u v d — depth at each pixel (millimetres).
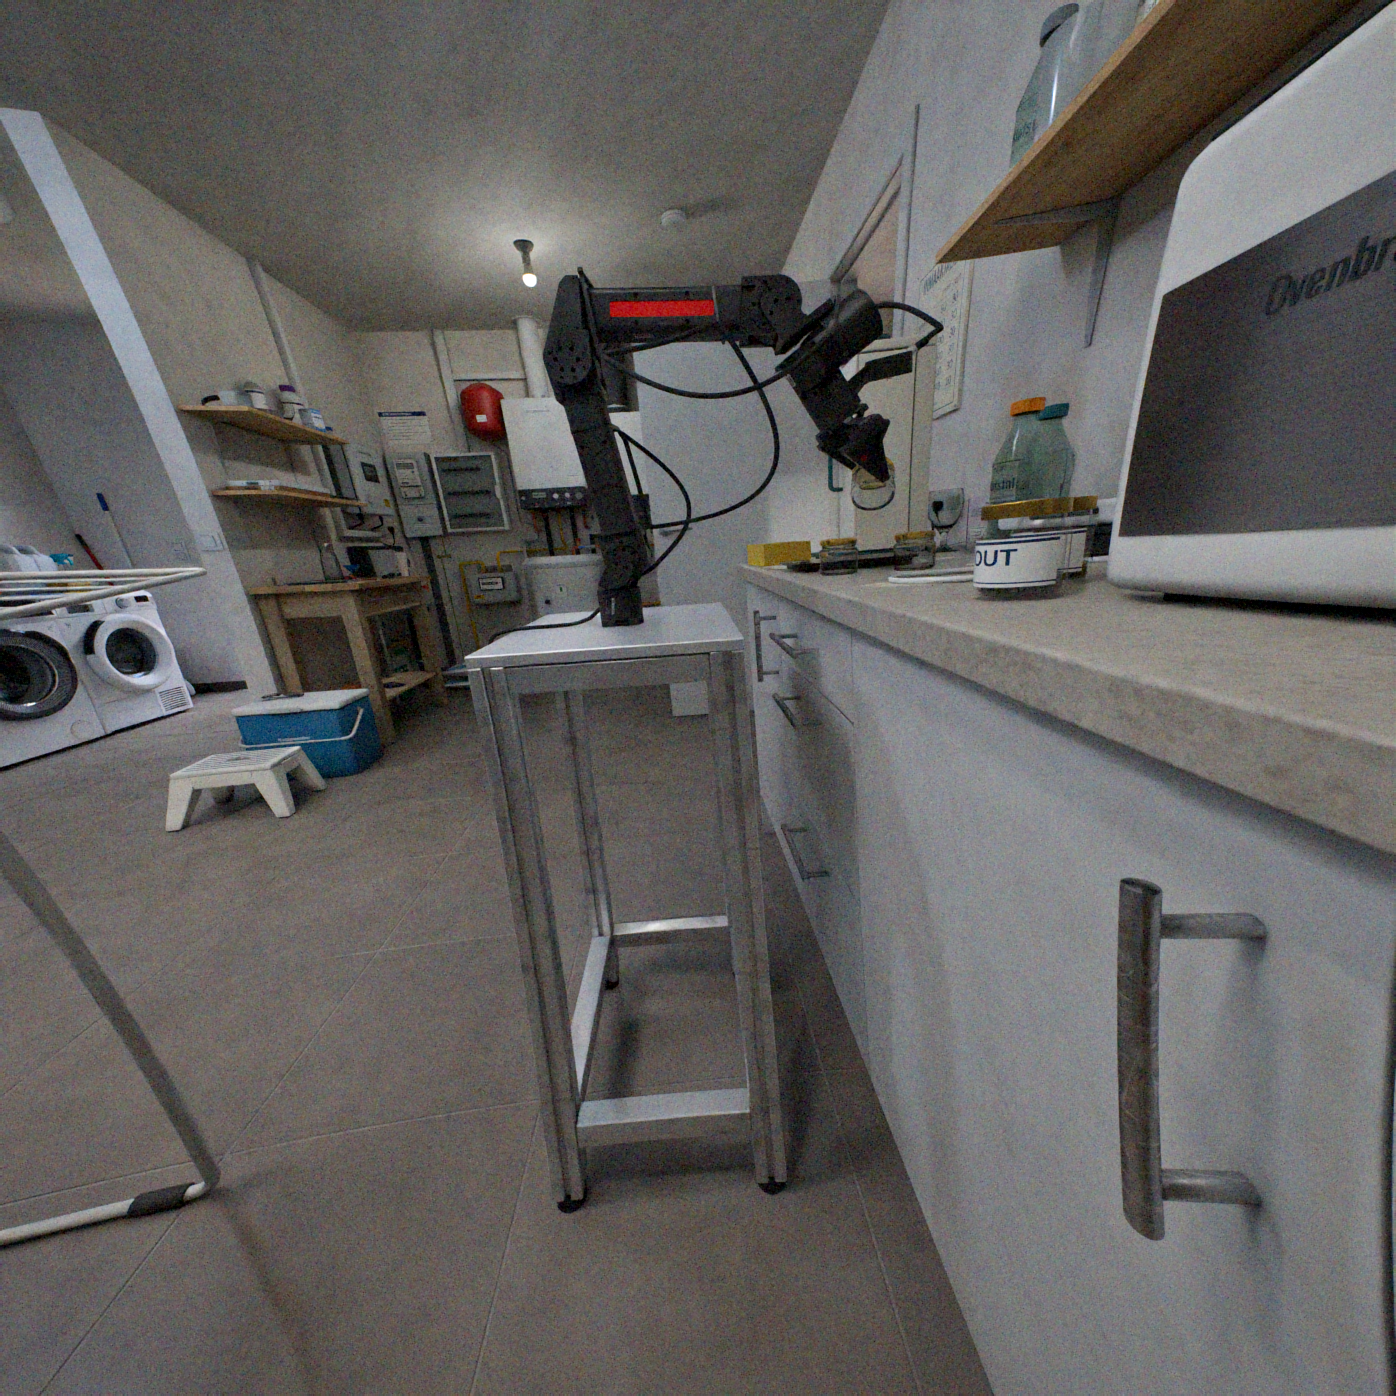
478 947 1499
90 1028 1411
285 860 2034
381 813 2328
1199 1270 336
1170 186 1076
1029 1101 463
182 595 4744
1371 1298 258
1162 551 419
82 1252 996
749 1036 864
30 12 2124
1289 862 244
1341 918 232
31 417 4432
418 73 2235
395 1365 820
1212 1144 308
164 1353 873
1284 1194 279
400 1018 1309
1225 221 380
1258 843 254
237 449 3027
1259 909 259
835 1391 764
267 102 2369
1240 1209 302
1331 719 203
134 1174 1088
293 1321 874
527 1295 858
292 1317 878
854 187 2465
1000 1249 563
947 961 568
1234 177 377
